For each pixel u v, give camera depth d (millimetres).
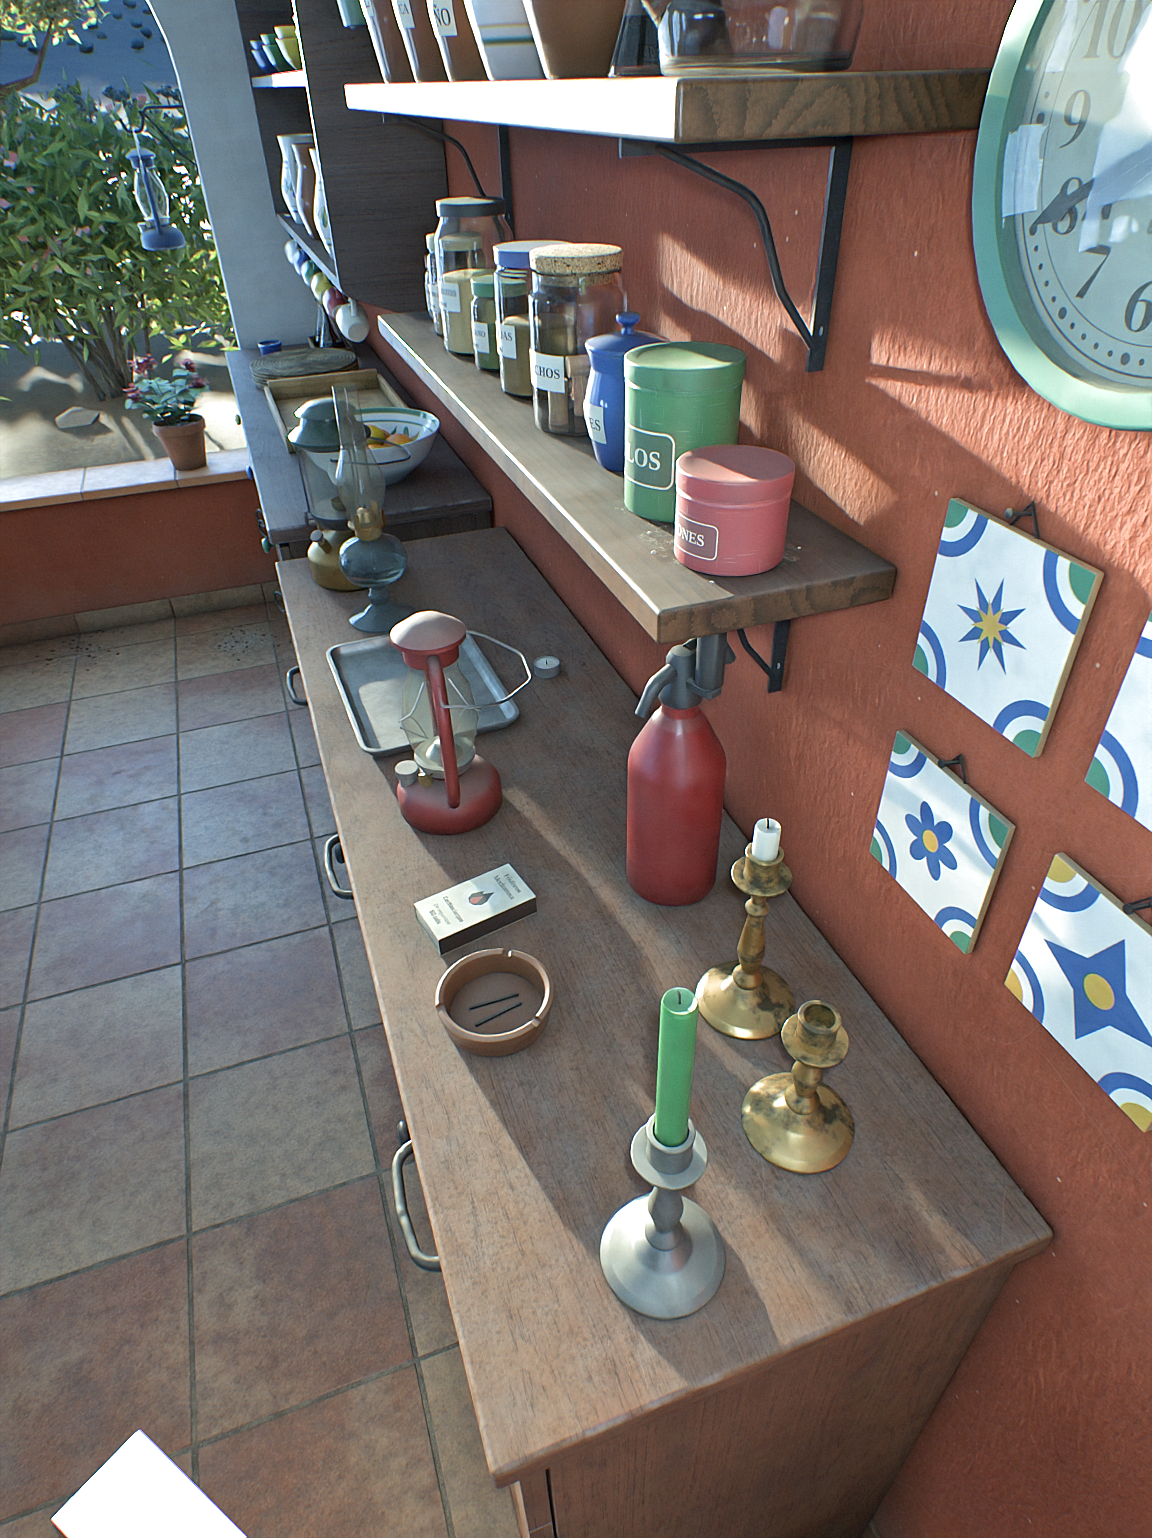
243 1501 1270
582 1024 857
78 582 3218
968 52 537
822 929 949
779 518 676
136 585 3291
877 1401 852
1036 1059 679
